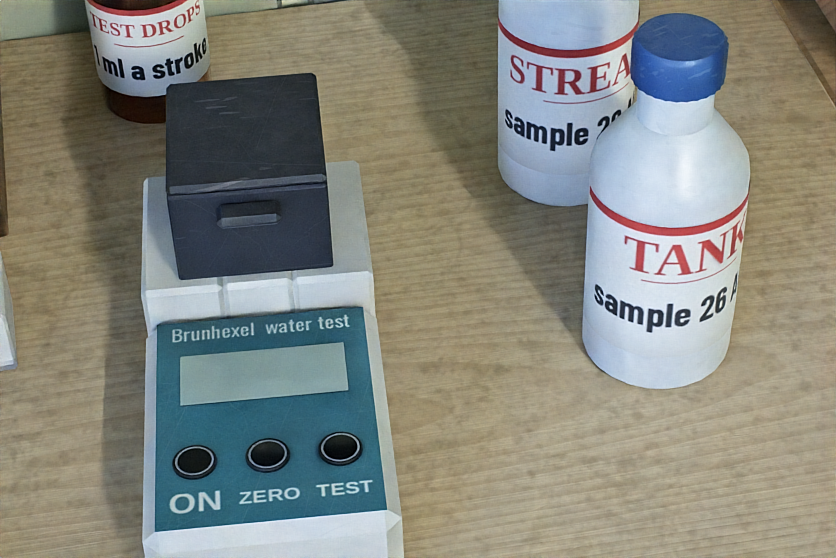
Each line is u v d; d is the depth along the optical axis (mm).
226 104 693
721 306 684
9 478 680
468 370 718
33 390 716
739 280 754
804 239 773
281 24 914
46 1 910
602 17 731
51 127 852
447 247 776
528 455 681
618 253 665
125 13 808
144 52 821
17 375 723
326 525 609
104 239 787
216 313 691
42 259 778
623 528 653
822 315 736
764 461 675
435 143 833
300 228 672
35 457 688
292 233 673
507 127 780
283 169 661
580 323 737
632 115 651
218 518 609
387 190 808
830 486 665
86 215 800
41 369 725
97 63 844
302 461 628
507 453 683
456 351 726
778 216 785
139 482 677
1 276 726
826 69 869
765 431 687
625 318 683
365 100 861
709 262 662
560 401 703
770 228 779
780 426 689
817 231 777
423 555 646
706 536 649
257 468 624
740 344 724
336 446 631
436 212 795
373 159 825
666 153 640
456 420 697
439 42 897
